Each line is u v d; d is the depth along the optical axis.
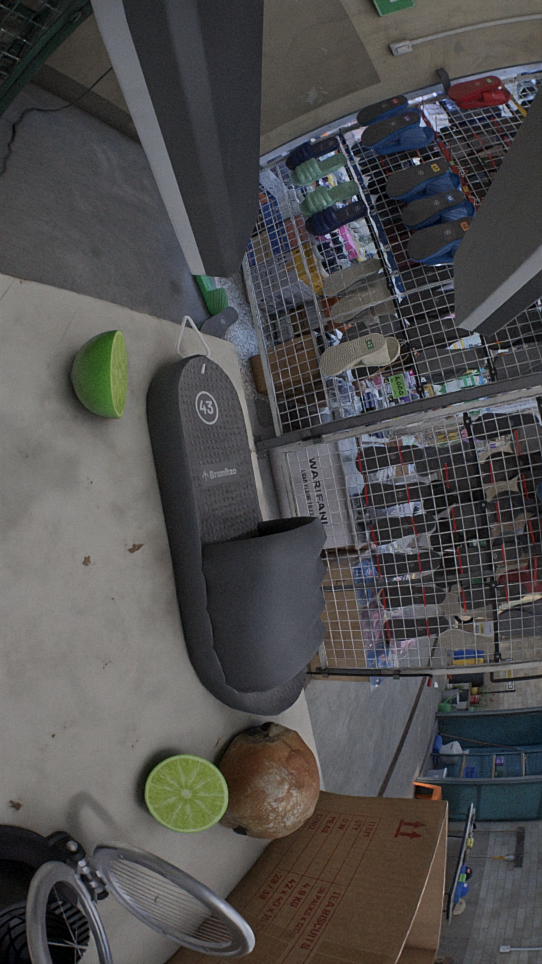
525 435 1.256
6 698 0.135
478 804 3.042
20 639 0.151
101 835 0.145
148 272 1.349
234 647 0.229
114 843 0.108
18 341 0.175
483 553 1.379
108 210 1.178
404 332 1.457
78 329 0.213
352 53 0.978
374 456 1.574
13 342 0.173
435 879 0.262
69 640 0.175
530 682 5.515
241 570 0.227
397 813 0.269
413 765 3.434
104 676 0.187
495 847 2.547
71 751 0.154
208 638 0.235
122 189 1.250
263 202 2.199
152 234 1.392
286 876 0.215
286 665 0.239
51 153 0.929
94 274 1.110
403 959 0.251
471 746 4.424
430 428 4.412
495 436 1.416
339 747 2.004
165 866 0.097
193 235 0.052
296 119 1.385
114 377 0.194
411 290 1.413
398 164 1.385
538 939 1.199
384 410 1.504
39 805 0.126
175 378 0.246
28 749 0.135
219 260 0.059
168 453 0.247
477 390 1.317
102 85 0.945
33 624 0.160
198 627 0.239
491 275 0.051
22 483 0.171
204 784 0.187
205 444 0.269
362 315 1.602
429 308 1.458
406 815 0.263
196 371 0.272
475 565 1.383
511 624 1.342
